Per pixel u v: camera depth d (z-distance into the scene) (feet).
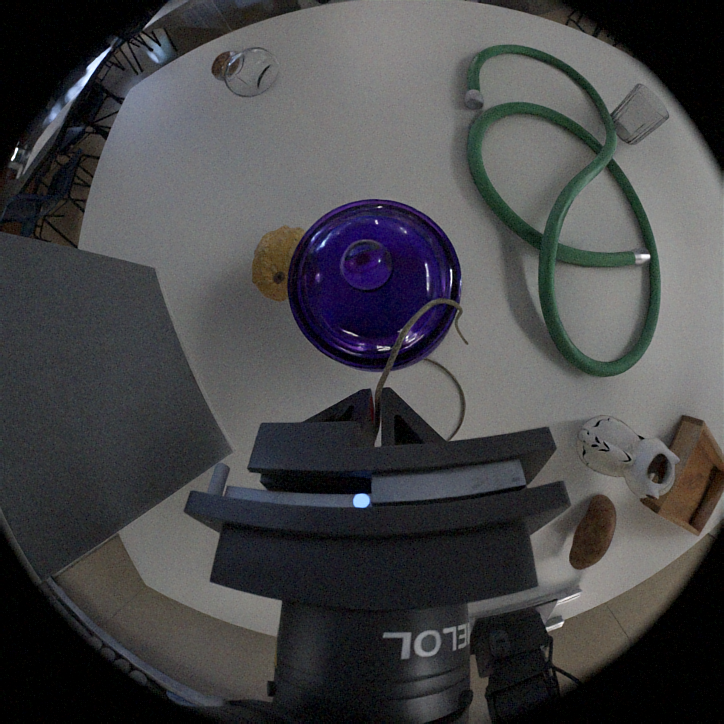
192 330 0.998
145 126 1.023
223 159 0.956
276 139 0.924
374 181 0.888
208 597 1.105
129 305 0.780
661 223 0.715
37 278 0.398
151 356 0.805
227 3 0.869
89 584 2.123
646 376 0.776
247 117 0.936
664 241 0.720
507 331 0.859
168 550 1.112
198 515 0.198
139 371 0.723
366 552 0.176
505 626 0.780
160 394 0.773
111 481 0.451
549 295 0.754
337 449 0.240
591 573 0.821
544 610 0.778
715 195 0.567
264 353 0.962
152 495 0.548
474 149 0.782
